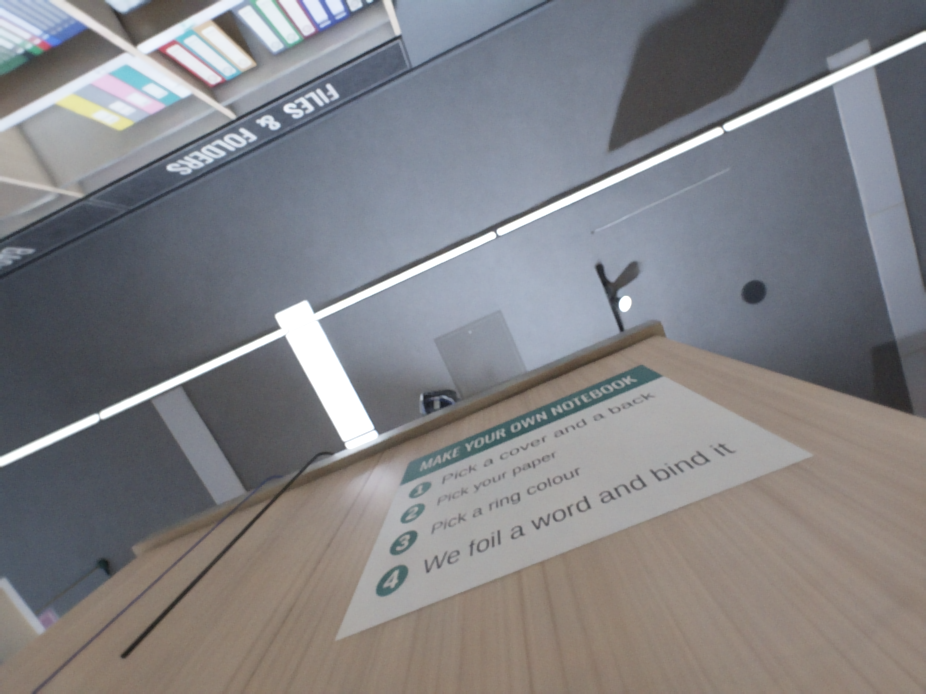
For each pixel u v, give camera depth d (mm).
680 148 2551
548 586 261
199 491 3064
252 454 3006
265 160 2606
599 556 267
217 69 1478
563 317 2809
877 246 2709
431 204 2661
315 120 2494
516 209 2668
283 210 2667
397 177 2628
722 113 2557
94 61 1211
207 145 1771
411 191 2645
